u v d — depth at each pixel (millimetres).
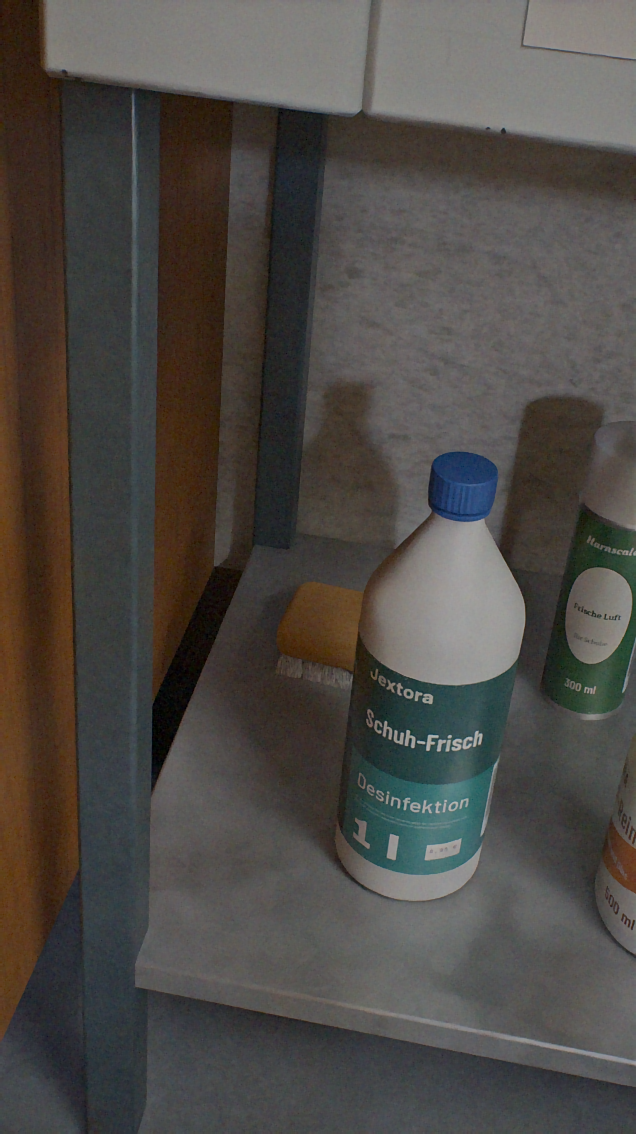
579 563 886
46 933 804
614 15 424
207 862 802
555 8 426
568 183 928
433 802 743
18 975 760
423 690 703
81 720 650
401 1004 730
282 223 942
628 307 967
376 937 766
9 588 640
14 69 545
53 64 463
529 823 851
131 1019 761
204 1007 912
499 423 1031
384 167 944
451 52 439
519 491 1058
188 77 458
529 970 756
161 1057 878
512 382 1012
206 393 1000
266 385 1010
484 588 691
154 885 785
